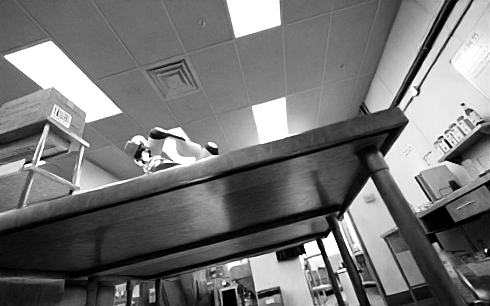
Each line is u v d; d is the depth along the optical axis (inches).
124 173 184.86
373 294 195.23
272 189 28.97
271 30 109.09
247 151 20.05
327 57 129.67
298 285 136.51
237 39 109.05
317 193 34.23
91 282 44.34
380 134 20.45
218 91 133.83
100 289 66.23
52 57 97.58
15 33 87.21
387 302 124.94
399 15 113.27
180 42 104.40
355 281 37.49
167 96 129.16
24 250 29.06
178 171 20.20
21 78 102.36
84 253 35.34
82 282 57.55
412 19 105.99
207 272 281.11
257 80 133.07
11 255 29.65
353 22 114.50
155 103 131.38
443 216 90.53
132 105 129.04
